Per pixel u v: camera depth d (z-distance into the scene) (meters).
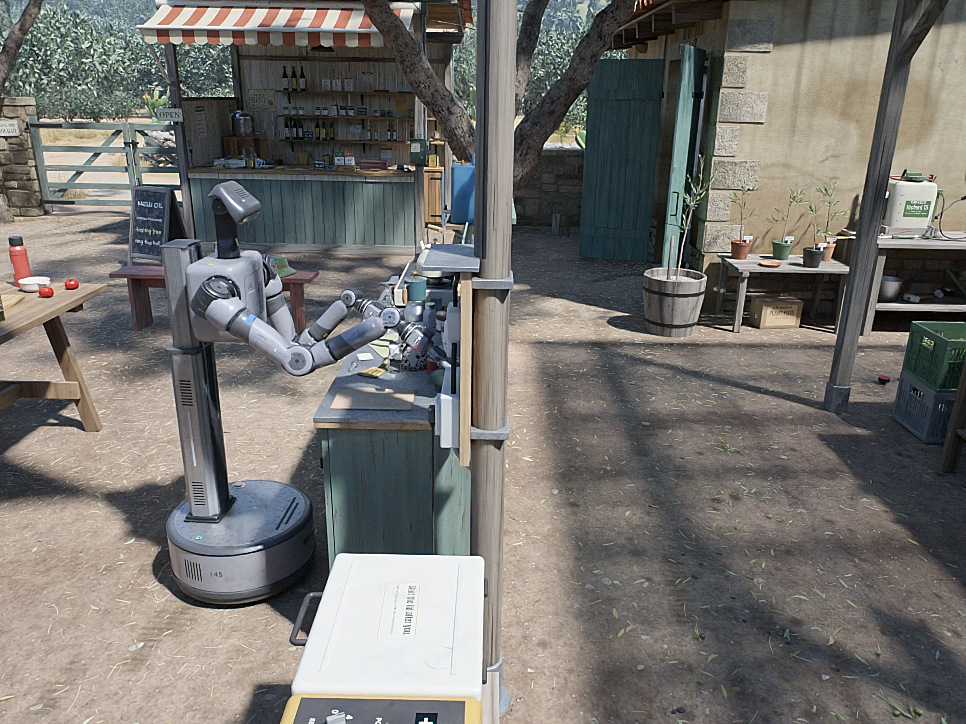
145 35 7.281
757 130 6.042
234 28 7.224
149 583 2.824
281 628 2.599
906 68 3.857
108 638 2.537
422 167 8.279
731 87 5.934
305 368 2.280
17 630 2.566
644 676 2.415
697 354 5.459
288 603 2.726
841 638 2.598
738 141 6.069
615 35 9.017
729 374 5.076
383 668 1.498
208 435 2.659
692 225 6.693
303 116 9.966
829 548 3.123
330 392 2.350
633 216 8.280
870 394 4.773
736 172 6.144
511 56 1.672
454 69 34.963
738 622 2.671
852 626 2.659
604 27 4.861
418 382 2.445
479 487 2.018
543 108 5.174
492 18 1.633
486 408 1.936
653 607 2.740
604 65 7.892
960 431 3.668
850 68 5.883
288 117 10.045
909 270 6.433
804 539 3.183
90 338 5.565
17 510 3.294
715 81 6.057
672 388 4.814
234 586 2.632
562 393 4.697
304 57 9.923
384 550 2.343
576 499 3.462
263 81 10.054
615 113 8.008
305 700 1.413
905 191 5.874
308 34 7.266
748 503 3.460
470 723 1.372
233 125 9.497
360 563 1.831
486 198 1.748
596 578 2.898
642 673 2.427
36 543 3.057
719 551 3.087
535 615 2.687
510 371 5.056
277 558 2.674
